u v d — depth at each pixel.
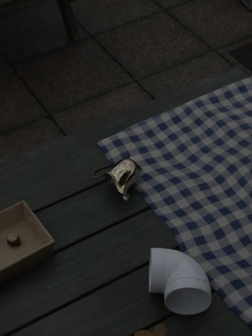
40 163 2.090
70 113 2.958
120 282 1.380
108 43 3.369
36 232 1.472
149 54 3.277
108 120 2.234
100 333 1.292
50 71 3.209
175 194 1.561
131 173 1.531
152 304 1.336
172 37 3.382
